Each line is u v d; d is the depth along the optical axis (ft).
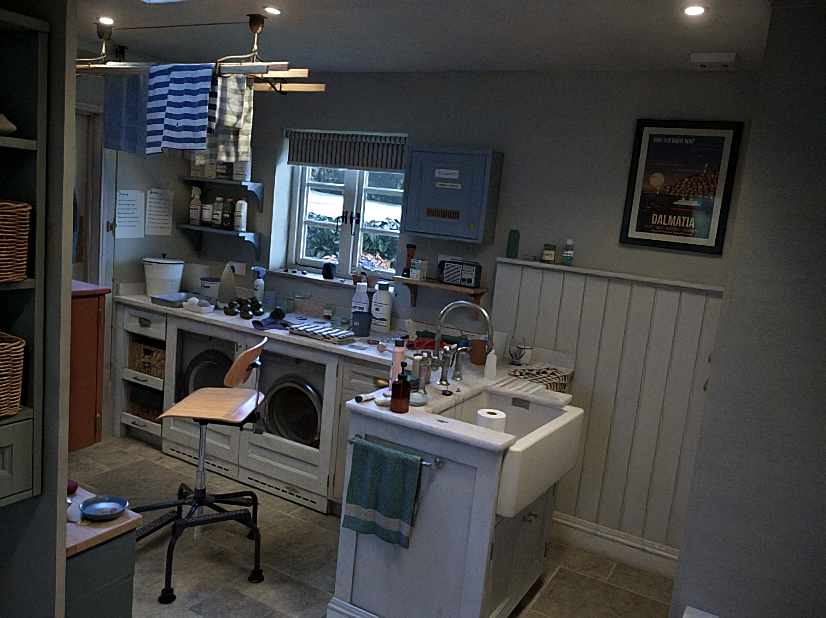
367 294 13.571
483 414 8.694
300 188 14.961
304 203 14.950
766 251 6.601
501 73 11.806
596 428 11.326
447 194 11.968
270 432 12.349
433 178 12.075
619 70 10.814
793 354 6.564
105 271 13.757
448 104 12.348
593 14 7.992
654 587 10.602
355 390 11.303
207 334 12.895
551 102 11.420
